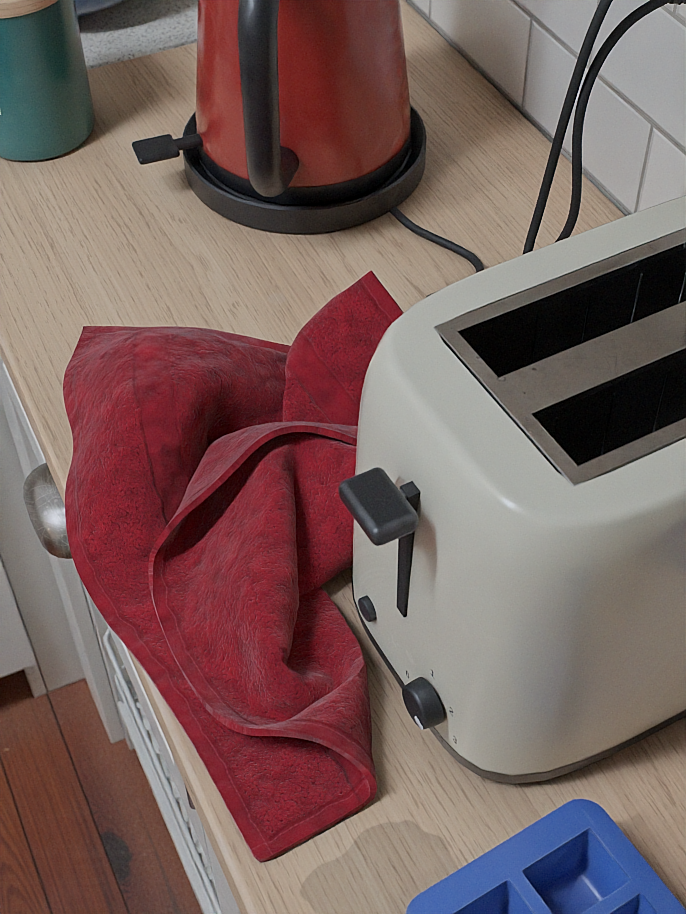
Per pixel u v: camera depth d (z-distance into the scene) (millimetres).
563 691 544
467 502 497
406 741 626
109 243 888
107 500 694
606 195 941
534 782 610
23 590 1529
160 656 655
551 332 578
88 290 854
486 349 563
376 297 744
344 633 653
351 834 593
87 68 1044
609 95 879
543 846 555
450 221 902
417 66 1040
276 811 597
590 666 536
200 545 693
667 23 794
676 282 601
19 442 1257
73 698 1687
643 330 543
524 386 521
